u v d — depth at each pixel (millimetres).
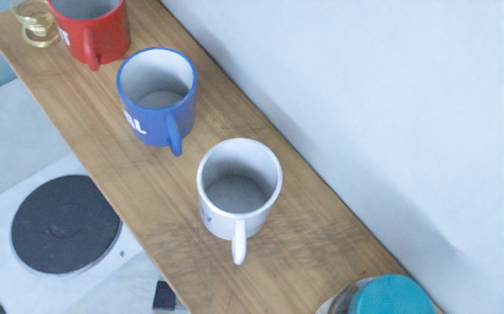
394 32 371
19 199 921
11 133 1042
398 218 515
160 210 545
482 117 349
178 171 572
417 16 345
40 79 603
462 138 376
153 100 608
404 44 370
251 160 540
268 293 520
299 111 558
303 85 520
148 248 522
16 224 886
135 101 596
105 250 893
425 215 472
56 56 623
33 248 870
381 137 459
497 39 305
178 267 517
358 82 441
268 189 549
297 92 538
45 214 904
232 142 505
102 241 897
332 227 570
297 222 566
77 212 918
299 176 596
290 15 468
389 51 387
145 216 539
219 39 621
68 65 620
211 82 644
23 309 829
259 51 555
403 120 420
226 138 605
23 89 1100
